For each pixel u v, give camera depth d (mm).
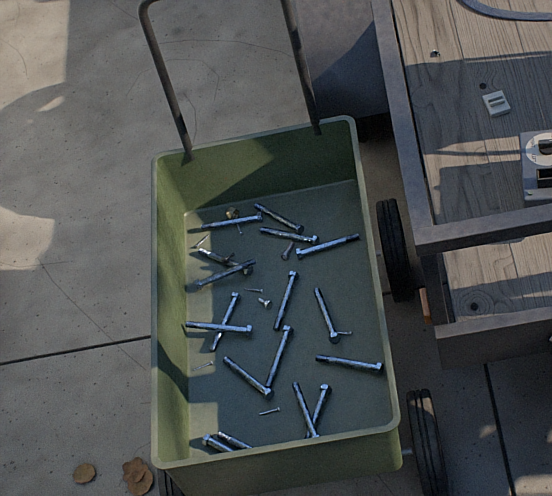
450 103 2571
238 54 3574
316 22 2796
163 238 2609
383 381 2443
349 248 2676
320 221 2743
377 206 2785
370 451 2231
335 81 2819
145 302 3060
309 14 2799
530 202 2259
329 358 2486
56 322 3082
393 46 2270
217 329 2580
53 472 2802
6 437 2892
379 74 2809
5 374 3012
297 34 2507
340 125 2668
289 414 2443
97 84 3627
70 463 2807
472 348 2227
